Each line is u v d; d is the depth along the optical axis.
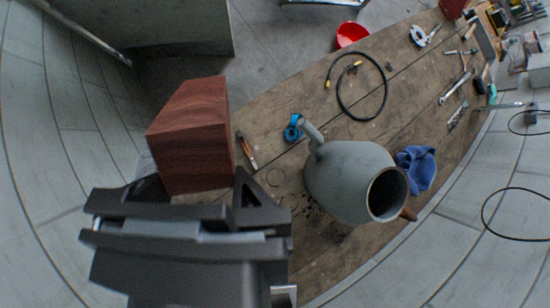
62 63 0.442
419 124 0.644
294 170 0.561
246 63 1.514
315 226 0.581
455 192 0.606
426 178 0.585
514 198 0.354
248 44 1.508
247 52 1.510
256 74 1.533
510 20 1.358
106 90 0.787
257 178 0.543
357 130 0.593
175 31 0.997
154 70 1.368
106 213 0.066
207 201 0.519
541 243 0.175
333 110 0.576
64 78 0.448
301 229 0.573
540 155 0.332
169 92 1.406
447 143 0.683
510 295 0.167
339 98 0.569
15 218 0.117
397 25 0.617
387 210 0.389
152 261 0.058
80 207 0.357
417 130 0.642
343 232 0.600
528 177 0.343
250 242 0.065
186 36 1.085
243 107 0.528
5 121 0.136
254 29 1.510
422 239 0.551
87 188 0.419
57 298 0.127
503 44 1.013
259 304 0.054
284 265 0.070
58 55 0.415
